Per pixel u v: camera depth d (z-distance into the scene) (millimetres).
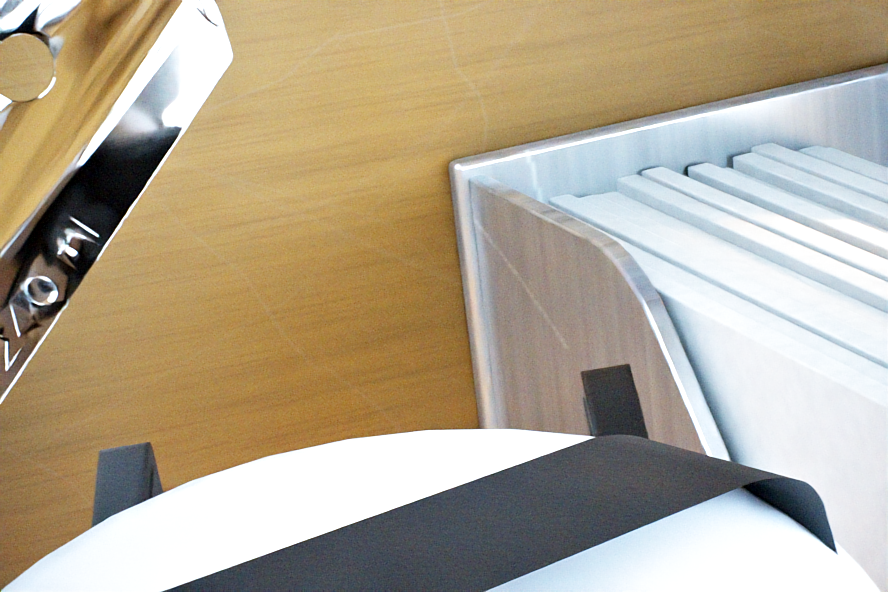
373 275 323
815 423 261
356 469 178
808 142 340
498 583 151
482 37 321
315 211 318
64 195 249
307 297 320
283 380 322
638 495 168
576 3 325
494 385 329
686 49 333
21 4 245
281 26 311
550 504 165
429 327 328
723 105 334
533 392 317
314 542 156
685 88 334
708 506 178
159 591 171
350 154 318
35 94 301
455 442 181
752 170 330
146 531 179
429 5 318
